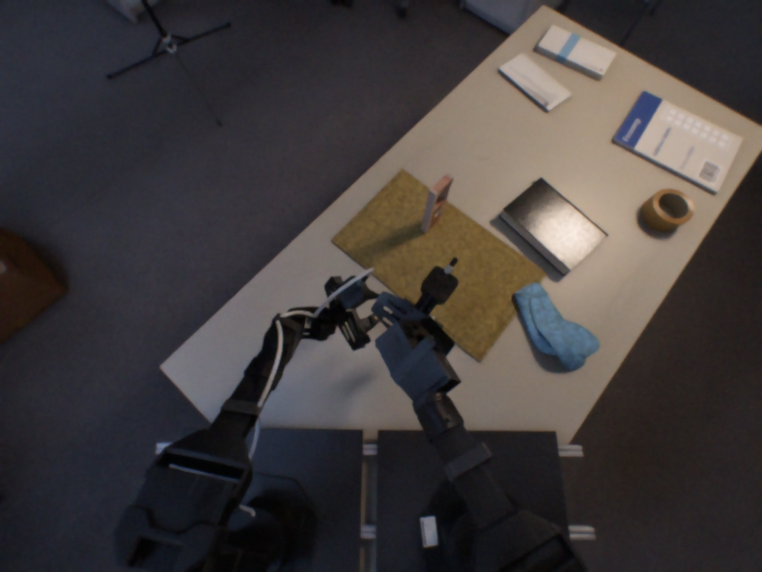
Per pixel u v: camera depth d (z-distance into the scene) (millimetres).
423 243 937
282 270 914
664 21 2252
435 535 704
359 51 2150
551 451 762
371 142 1941
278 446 760
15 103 2003
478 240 941
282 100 2027
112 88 2043
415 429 798
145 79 2066
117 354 1573
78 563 1331
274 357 546
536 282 905
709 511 1402
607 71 1136
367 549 726
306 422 801
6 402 1506
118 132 1947
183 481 377
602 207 981
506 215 946
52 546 1347
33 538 1354
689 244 948
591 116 1079
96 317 1624
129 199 1817
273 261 922
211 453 408
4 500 1393
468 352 850
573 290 904
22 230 1758
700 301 1673
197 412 1500
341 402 815
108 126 1959
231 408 466
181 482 376
